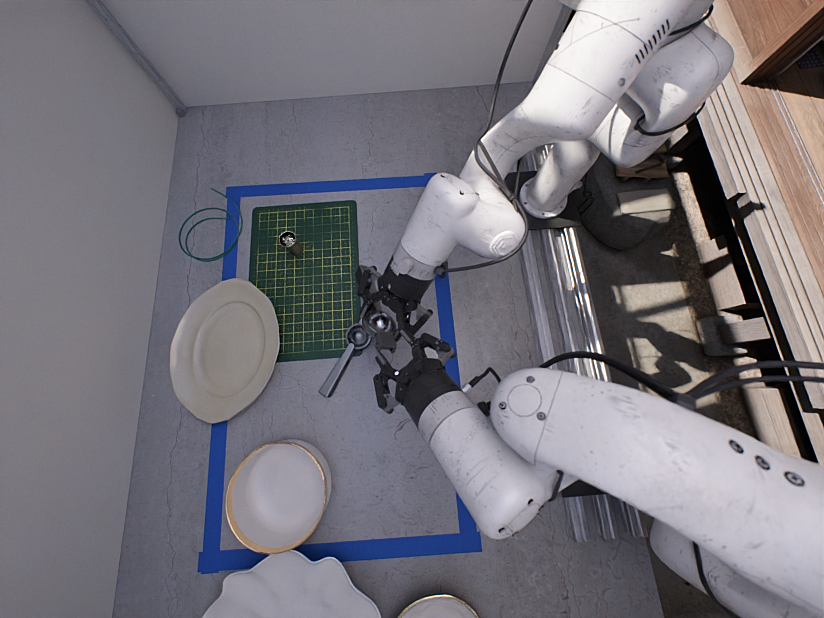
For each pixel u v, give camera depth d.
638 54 0.264
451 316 0.763
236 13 0.720
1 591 0.461
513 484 0.257
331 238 0.818
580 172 0.639
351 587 0.570
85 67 0.652
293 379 0.731
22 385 0.505
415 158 0.880
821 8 1.026
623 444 0.189
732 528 0.166
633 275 1.553
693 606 1.209
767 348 1.453
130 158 0.746
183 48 0.782
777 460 0.180
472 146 0.887
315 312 0.768
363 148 0.891
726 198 1.302
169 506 0.668
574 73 0.281
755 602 0.288
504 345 0.744
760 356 1.444
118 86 0.728
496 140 0.390
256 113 0.928
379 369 0.734
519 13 0.764
